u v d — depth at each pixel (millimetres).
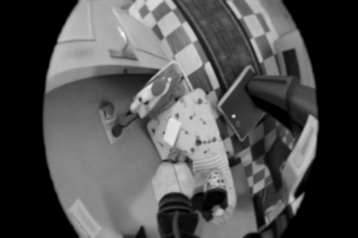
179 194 132
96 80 352
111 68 256
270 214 1245
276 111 407
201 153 464
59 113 123
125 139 452
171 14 1042
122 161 389
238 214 621
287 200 96
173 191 139
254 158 1215
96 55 189
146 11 1097
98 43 205
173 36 1138
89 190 181
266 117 1014
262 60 851
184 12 987
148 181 482
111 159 338
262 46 787
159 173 165
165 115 468
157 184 158
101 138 322
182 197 128
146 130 626
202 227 720
